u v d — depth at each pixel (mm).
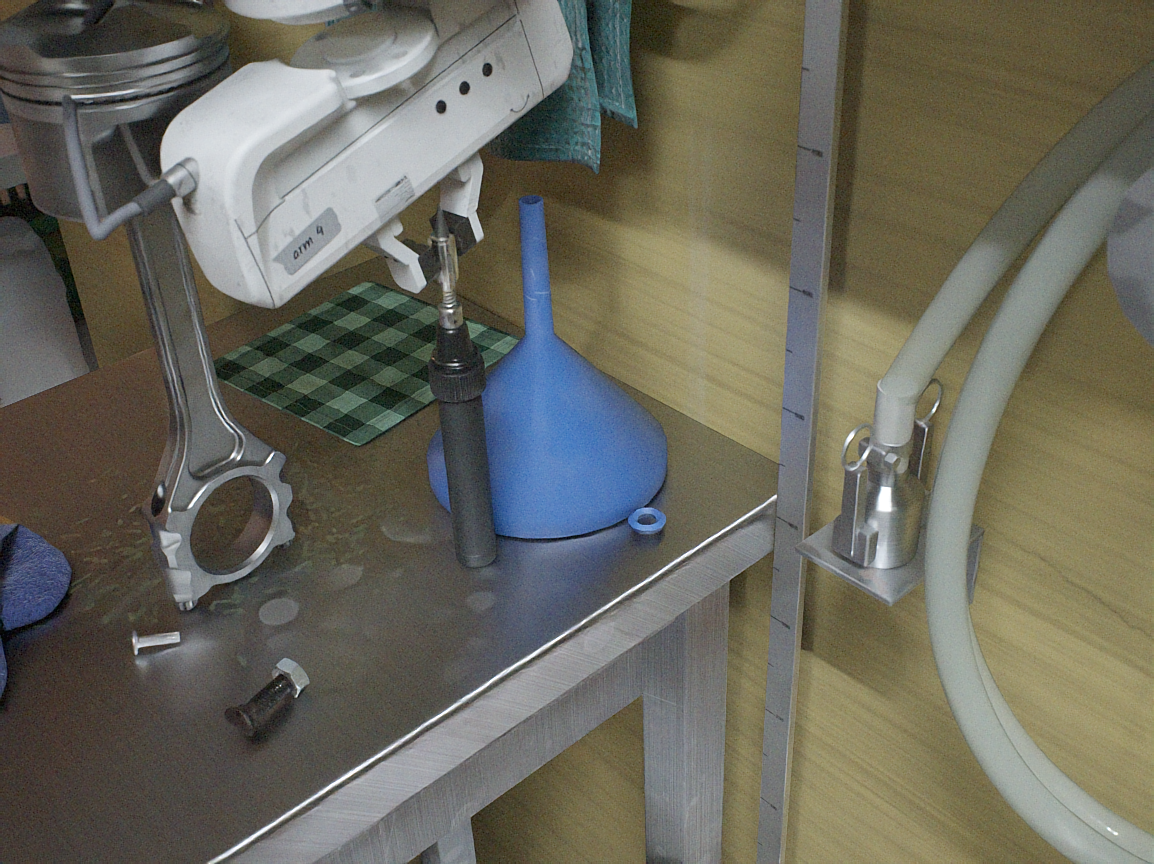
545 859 1273
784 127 673
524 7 586
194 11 559
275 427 828
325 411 839
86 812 581
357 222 555
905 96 611
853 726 832
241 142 495
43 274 1379
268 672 649
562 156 690
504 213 887
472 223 618
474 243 624
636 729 1039
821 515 773
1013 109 572
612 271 826
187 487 654
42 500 774
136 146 544
